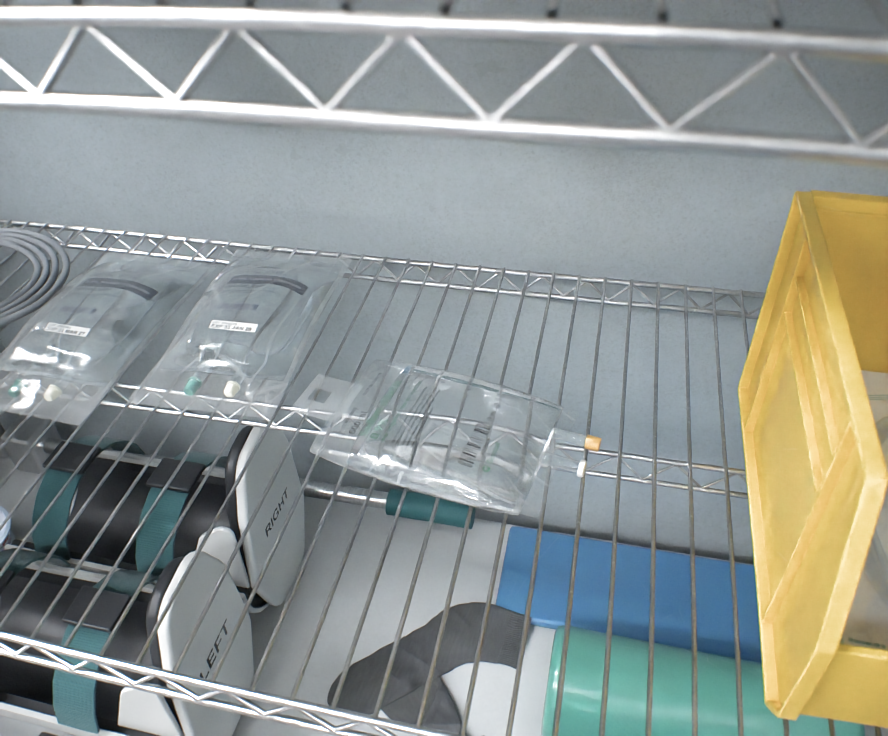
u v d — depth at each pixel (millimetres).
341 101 199
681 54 636
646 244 753
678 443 907
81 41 752
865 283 516
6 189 894
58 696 716
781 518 460
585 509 1017
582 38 174
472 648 880
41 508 869
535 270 800
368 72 192
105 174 848
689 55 635
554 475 990
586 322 827
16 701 761
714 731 739
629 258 766
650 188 716
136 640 861
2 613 894
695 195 710
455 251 807
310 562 979
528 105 692
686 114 181
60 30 749
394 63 696
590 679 770
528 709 827
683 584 921
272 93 741
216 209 844
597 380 874
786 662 410
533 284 811
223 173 812
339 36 692
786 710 381
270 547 861
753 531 498
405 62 693
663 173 704
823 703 377
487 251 798
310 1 678
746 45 167
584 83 669
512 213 764
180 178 828
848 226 494
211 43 723
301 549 961
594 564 946
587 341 842
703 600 903
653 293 786
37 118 821
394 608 925
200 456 907
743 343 799
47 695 816
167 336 989
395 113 198
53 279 760
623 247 760
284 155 781
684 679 762
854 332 541
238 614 786
